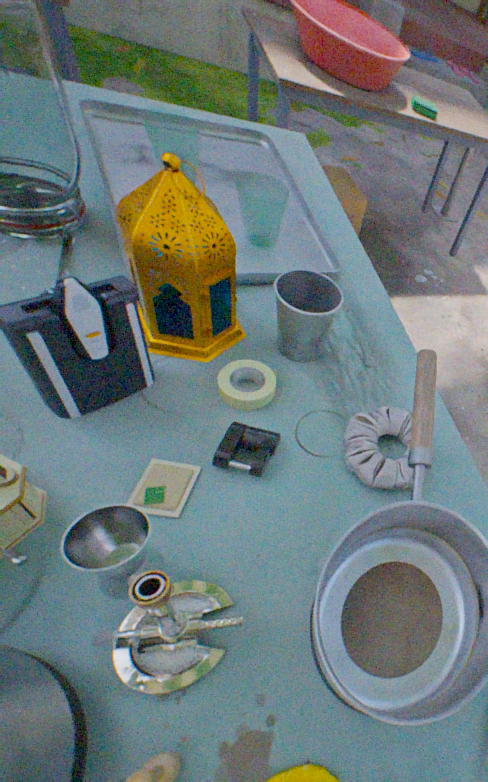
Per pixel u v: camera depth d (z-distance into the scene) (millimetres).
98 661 291
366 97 1368
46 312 291
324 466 446
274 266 576
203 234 365
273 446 410
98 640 277
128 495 354
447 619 408
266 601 354
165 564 338
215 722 299
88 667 287
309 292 494
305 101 1296
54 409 356
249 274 526
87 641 294
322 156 2187
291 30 1409
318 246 640
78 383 343
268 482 411
